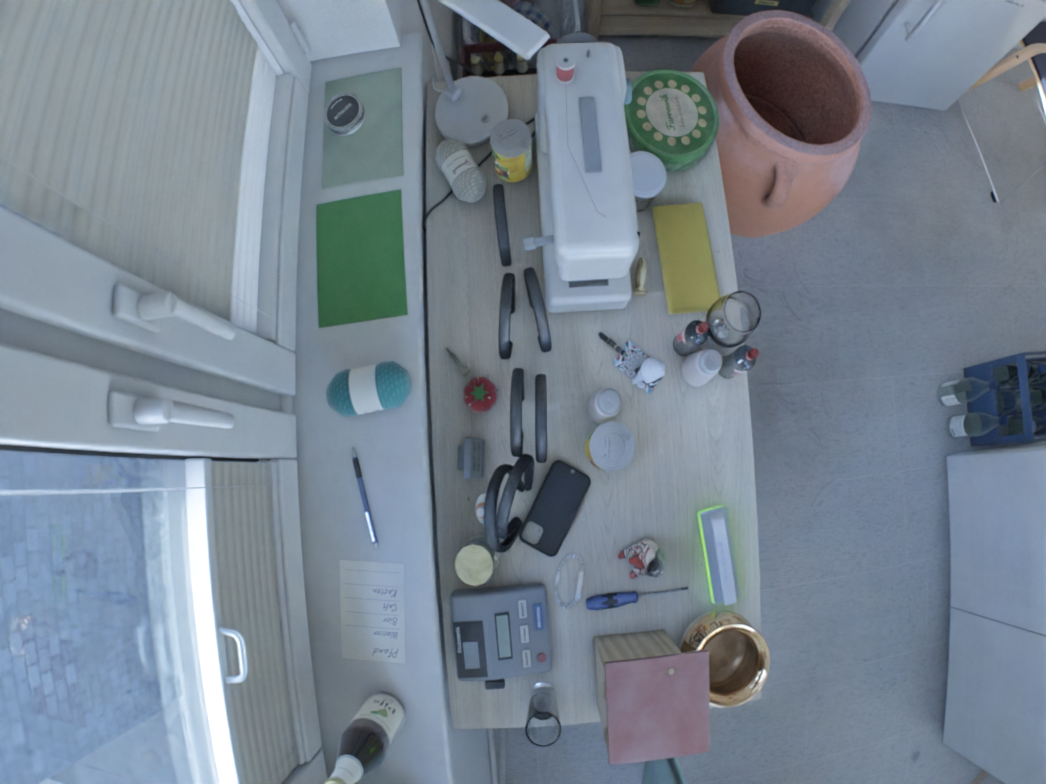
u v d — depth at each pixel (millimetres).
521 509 1050
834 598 1753
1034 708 1196
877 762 1681
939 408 1822
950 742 1578
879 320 1856
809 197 1322
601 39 1970
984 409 1721
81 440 378
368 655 846
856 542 1773
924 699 1705
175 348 528
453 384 1074
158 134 511
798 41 1324
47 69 327
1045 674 1176
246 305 751
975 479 1580
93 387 397
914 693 1709
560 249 823
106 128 418
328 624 851
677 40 1972
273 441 759
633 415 1068
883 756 1683
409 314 905
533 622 988
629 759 809
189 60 555
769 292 1865
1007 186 1925
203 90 599
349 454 881
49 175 346
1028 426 1492
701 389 1074
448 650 1020
